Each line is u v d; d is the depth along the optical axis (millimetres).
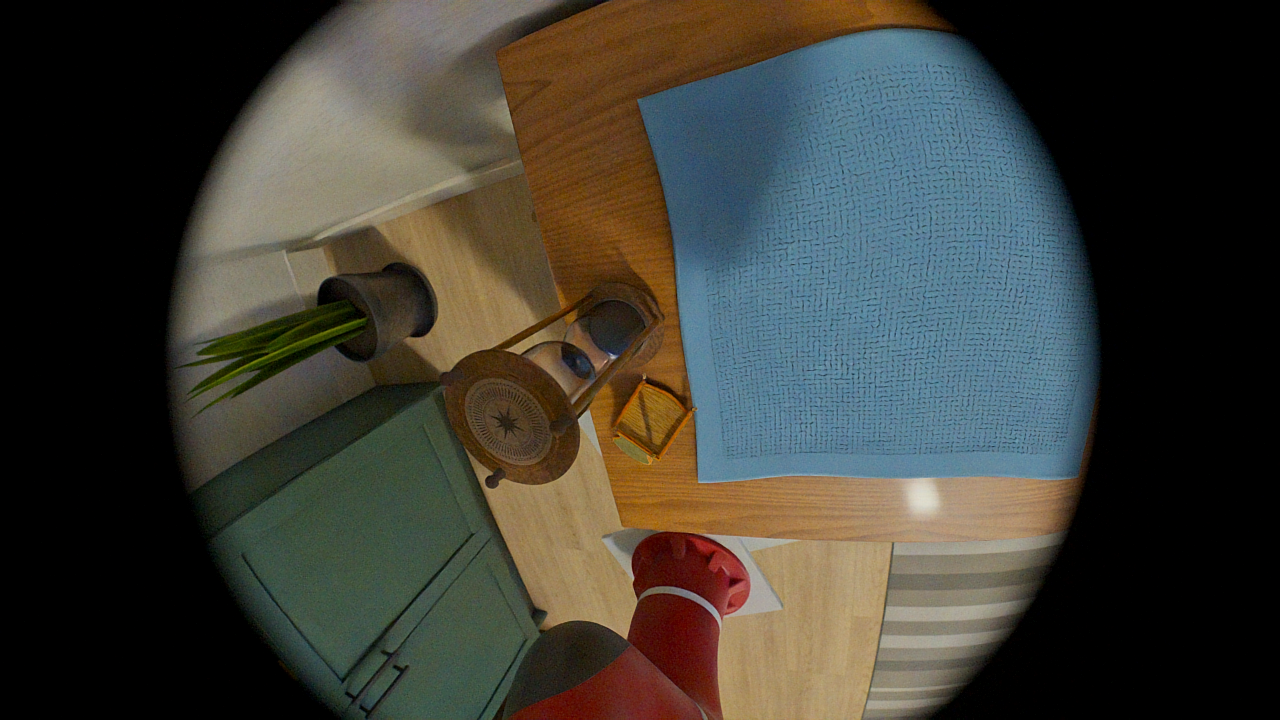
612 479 393
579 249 312
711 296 288
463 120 457
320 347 841
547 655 331
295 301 1063
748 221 261
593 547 1233
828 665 1123
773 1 210
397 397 1102
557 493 1189
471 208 916
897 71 201
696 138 252
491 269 962
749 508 354
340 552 795
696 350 307
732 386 310
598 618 1383
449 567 1059
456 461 1125
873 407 281
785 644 1141
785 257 263
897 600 947
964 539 298
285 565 683
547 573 1369
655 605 574
